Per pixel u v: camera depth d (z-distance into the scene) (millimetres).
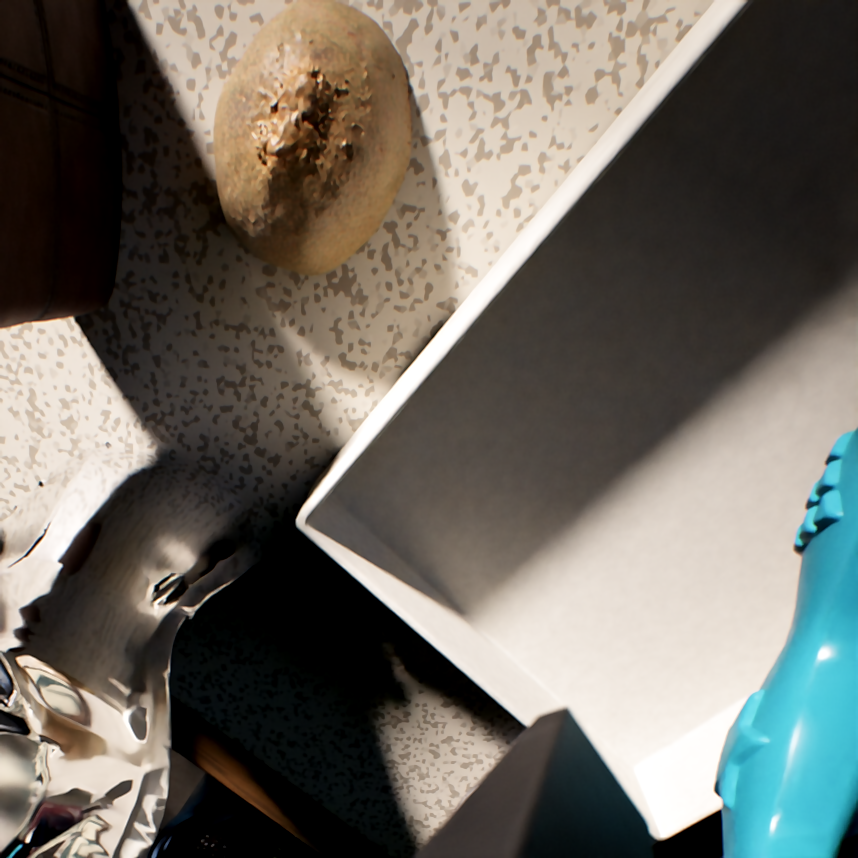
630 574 252
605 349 215
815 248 194
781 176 187
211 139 203
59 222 181
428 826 339
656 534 243
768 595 250
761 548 241
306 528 217
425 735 309
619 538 246
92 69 183
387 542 259
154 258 221
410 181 201
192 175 208
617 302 208
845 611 73
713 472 230
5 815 121
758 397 216
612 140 162
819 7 169
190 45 192
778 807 73
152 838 133
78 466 237
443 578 264
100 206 199
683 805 266
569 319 212
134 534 210
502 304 212
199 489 241
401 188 203
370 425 209
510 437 233
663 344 212
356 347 227
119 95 200
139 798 137
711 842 319
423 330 222
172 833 917
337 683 300
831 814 71
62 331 237
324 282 218
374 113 174
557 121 190
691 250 198
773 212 191
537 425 229
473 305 184
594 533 246
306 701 308
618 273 204
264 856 960
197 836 953
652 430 225
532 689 272
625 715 285
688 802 265
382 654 289
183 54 193
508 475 239
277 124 172
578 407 225
